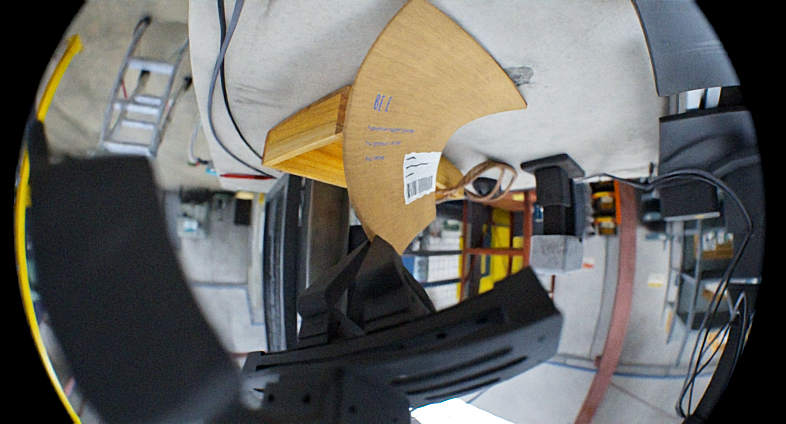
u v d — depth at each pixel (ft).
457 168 1.292
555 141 0.795
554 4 0.215
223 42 0.320
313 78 0.547
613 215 7.931
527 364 0.206
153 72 2.807
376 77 0.434
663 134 0.269
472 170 1.105
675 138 0.249
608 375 5.339
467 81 0.511
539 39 0.322
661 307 4.916
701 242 1.385
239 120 0.744
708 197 0.255
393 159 0.642
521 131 0.775
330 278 0.380
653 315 5.214
